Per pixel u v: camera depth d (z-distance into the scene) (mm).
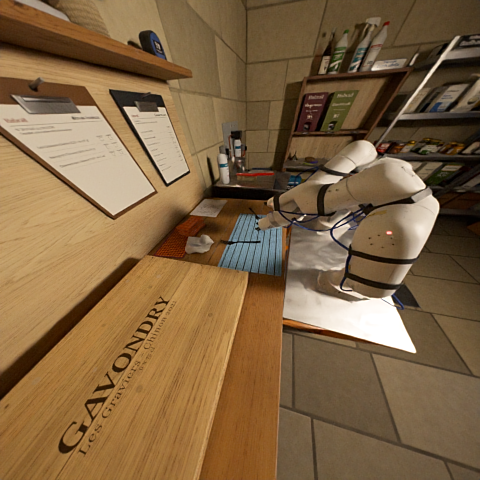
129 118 412
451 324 993
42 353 342
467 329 968
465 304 1088
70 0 237
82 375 249
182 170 684
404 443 652
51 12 207
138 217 519
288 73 1290
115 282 485
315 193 328
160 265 427
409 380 799
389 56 1115
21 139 249
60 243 333
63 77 287
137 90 427
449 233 1682
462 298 1122
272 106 1504
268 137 1760
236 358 333
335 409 732
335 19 1031
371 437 668
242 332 372
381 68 1081
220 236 665
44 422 212
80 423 210
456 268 1327
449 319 1016
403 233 187
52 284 334
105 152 371
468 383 783
